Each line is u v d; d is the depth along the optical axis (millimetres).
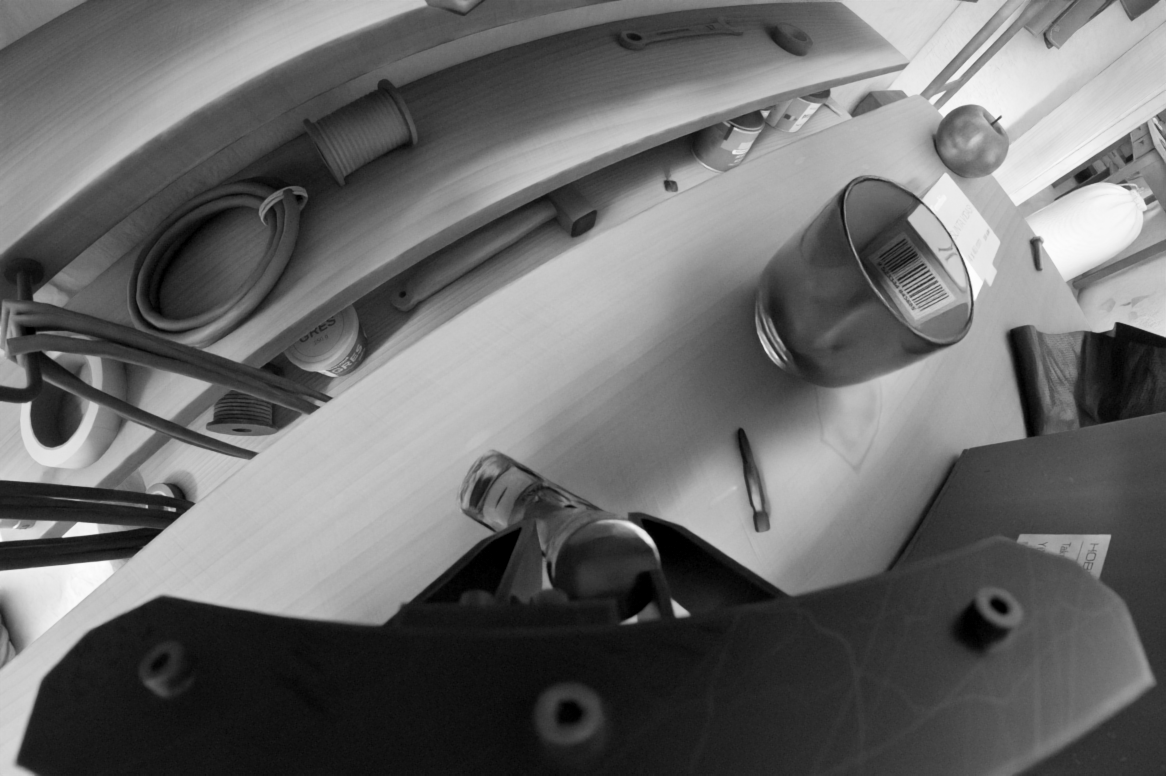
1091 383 243
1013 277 277
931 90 604
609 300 197
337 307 268
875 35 521
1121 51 515
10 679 91
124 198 95
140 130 88
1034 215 1287
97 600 116
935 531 175
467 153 300
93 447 183
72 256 91
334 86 126
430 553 156
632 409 185
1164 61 419
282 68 105
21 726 87
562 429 178
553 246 504
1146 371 195
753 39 421
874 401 209
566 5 156
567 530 71
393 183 284
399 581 151
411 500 160
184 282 237
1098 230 1009
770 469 189
